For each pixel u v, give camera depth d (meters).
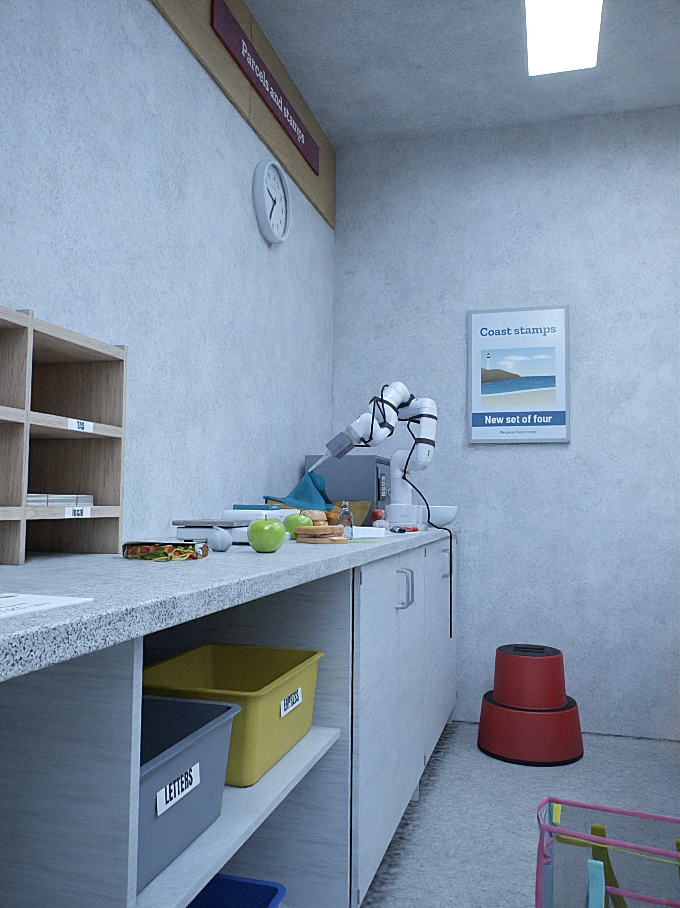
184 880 0.977
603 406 3.306
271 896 1.398
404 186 3.623
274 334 2.889
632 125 3.351
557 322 3.365
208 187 2.335
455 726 3.302
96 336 1.750
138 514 1.922
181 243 2.160
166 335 2.071
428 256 3.567
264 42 2.764
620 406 3.286
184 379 2.171
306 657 1.649
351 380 3.632
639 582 3.218
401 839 2.189
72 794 0.804
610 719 3.214
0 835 0.825
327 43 2.888
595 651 3.248
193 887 0.964
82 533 1.410
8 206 1.467
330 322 3.634
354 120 3.468
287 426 3.024
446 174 3.570
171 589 0.844
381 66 3.036
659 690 3.169
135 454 1.911
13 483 1.139
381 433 2.658
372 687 1.770
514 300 3.443
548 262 3.412
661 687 3.168
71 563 1.172
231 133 2.509
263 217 2.710
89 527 1.407
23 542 1.136
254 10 2.698
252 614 1.717
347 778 1.632
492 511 3.407
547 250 3.417
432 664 2.671
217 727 1.131
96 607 0.697
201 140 2.290
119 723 0.795
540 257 3.423
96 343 1.324
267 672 1.668
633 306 3.299
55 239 1.607
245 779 1.291
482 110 3.369
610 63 3.000
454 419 3.482
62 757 0.811
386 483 3.262
